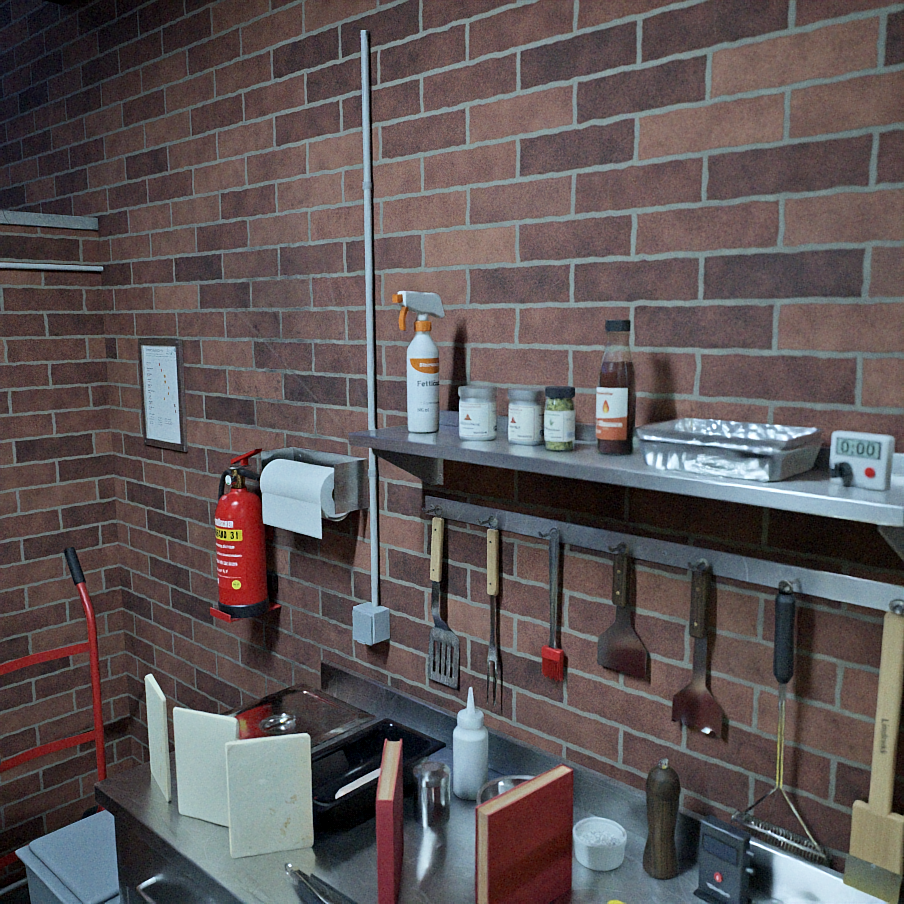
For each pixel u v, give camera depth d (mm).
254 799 1483
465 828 1574
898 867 1232
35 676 2753
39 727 2779
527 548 1695
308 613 2217
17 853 2037
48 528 2737
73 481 2780
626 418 1378
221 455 2413
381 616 1980
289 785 1495
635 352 1482
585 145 1502
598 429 1400
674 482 1214
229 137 2215
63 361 2719
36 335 2651
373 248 1897
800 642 1342
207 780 1585
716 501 1411
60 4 2713
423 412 1663
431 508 1856
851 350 1241
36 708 2766
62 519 2767
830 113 1224
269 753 1478
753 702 1407
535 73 1555
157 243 2517
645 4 1396
